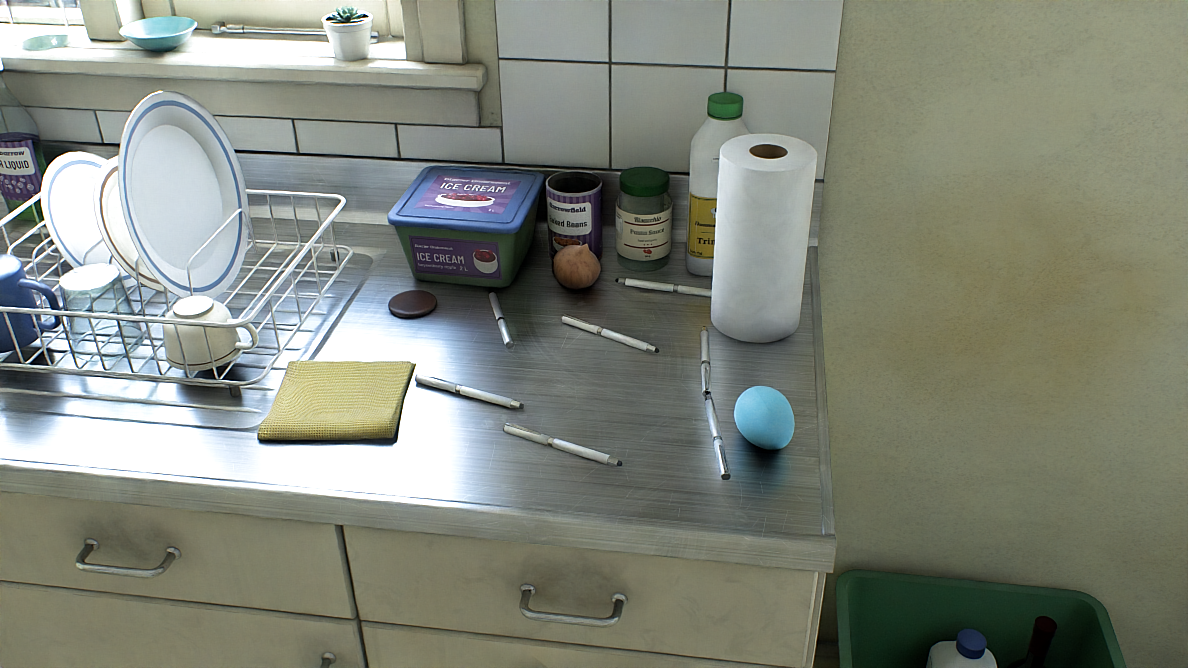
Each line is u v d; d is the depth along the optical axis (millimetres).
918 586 1760
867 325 1564
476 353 1267
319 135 1524
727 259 1243
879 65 1361
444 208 1370
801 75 1375
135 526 1140
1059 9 1293
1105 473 1640
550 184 1437
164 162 1293
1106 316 1500
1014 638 1780
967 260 1486
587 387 1205
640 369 1235
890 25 1333
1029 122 1371
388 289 1399
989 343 1550
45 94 1546
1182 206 1400
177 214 1309
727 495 1047
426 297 1366
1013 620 1763
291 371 1228
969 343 1555
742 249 1221
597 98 1432
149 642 1243
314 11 1527
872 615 1802
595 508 1033
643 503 1039
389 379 1210
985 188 1427
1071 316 1508
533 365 1244
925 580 1759
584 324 1304
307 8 1527
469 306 1360
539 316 1337
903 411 1635
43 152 1601
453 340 1292
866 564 1810
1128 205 1410
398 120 1484
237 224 1413
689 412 1163
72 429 1149
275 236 1473
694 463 1089
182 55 1479
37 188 1553
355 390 1195
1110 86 1332
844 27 1342
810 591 1044
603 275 1425
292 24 1543
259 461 1100
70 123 1574
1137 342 1514
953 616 1778
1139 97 1334
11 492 1110
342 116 1494
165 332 1204
